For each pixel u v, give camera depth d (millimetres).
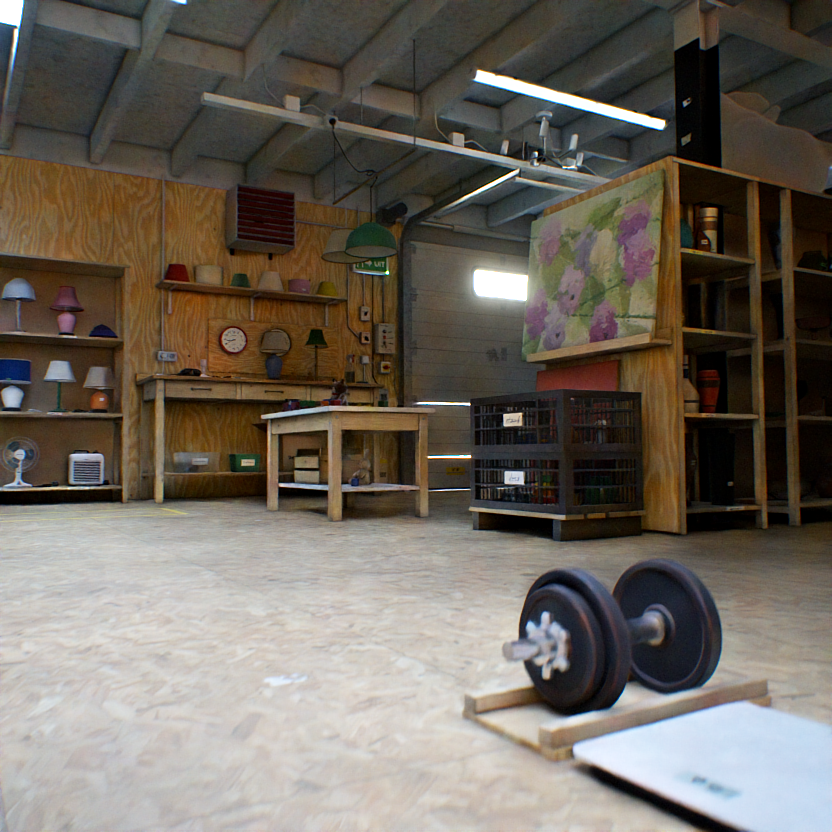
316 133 5983
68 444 5829
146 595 1880
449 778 805
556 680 958
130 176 6146
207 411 6355
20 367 5363
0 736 935
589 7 3958
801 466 4165
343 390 4864
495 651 1323
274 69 4745
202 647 1364
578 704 949
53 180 5878
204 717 999
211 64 4632
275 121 5764
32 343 5742
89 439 5900
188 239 6341
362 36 4602
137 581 2092
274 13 4290
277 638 1428
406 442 7108
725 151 4091
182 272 6106
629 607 1093
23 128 5790
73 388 5862
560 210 3794
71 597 1860
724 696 992
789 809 675
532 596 993
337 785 790
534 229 3955
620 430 3132
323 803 749
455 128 5909
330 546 2867
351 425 4027
